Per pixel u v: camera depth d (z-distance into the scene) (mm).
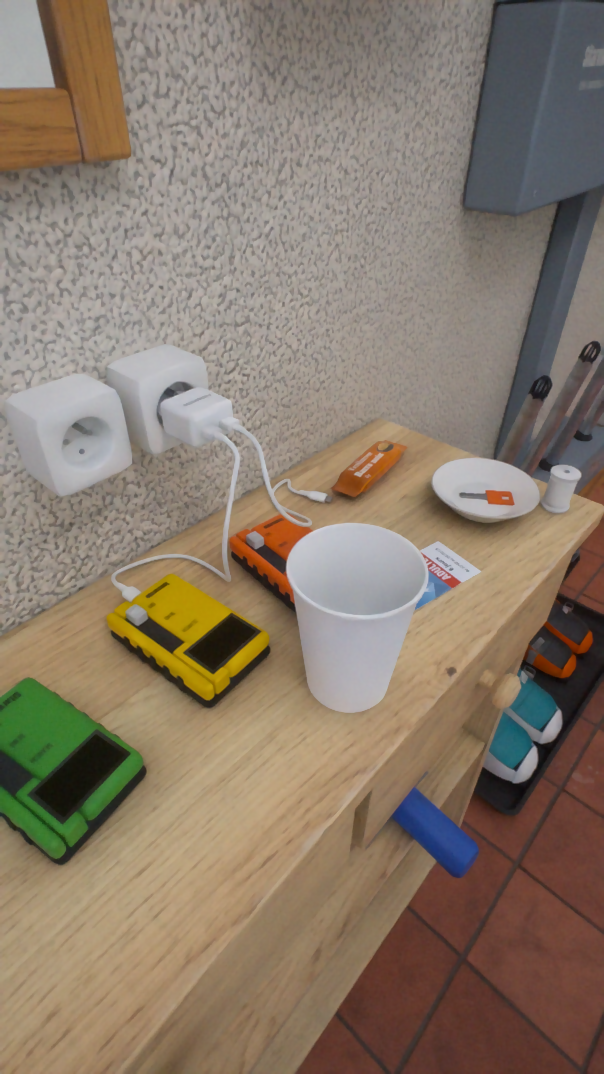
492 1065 927
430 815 761
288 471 667
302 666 451
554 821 1211
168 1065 346
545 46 583
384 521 594
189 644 435
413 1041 950
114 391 414
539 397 838
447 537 574
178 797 372
